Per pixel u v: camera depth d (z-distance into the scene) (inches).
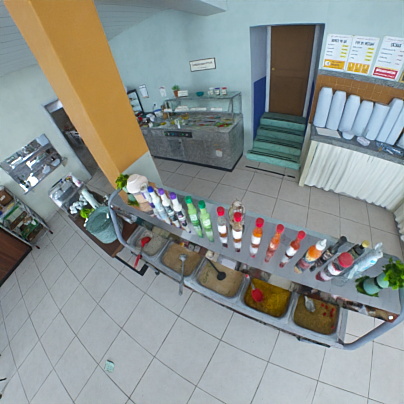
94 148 41.59
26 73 68.27
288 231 28.48
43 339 52.91
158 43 86.33
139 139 47.39
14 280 76.95
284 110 127.14
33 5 13.25
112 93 33.94
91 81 28.13
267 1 49.13
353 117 65.36
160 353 51.12
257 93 103.04
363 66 50.64
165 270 43.08
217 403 37.69
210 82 97.01
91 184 140.12
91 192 75.09
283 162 112.58
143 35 84.29
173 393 40.82
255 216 31.92
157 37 82.97
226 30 67.20
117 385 42.37
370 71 50.37
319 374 38.28
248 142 120.90
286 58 94.28
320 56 58.06
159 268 43.76
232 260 27.22
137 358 49.80
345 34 45.51
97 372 45.26
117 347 52.69
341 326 26.62
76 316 61.76
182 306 63.79
